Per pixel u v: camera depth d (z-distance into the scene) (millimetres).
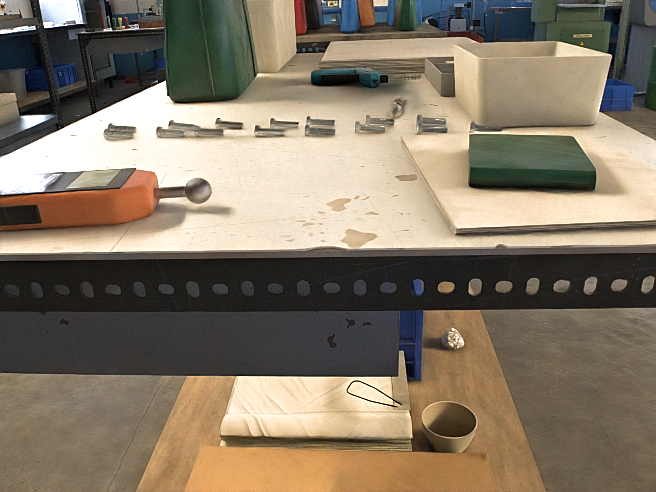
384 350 485
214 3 852
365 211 427
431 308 381
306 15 1820
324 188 482
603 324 1810
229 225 413
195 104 897
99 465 1343
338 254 369
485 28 7512
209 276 382
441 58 1063
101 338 498
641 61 5274
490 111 651
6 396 1596
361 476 926
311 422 1016
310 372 498
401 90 936
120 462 1351
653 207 395
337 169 532
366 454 970
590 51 676
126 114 846
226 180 515
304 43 1646
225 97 907
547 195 426
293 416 1036
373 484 909
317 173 522
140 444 1405
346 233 390
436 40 1467
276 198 463
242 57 955
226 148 624
